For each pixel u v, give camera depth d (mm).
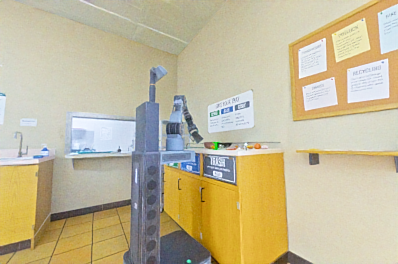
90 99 2506
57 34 2336
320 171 1191
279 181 1349
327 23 1186
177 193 1860
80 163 2378
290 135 1384
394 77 900
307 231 1250
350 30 1065
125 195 2687
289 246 1360
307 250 1245
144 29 2637
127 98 2817
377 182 949
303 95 1295
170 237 1312
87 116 2465
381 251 927
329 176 1144
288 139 1397
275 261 1253
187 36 2852
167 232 1843
